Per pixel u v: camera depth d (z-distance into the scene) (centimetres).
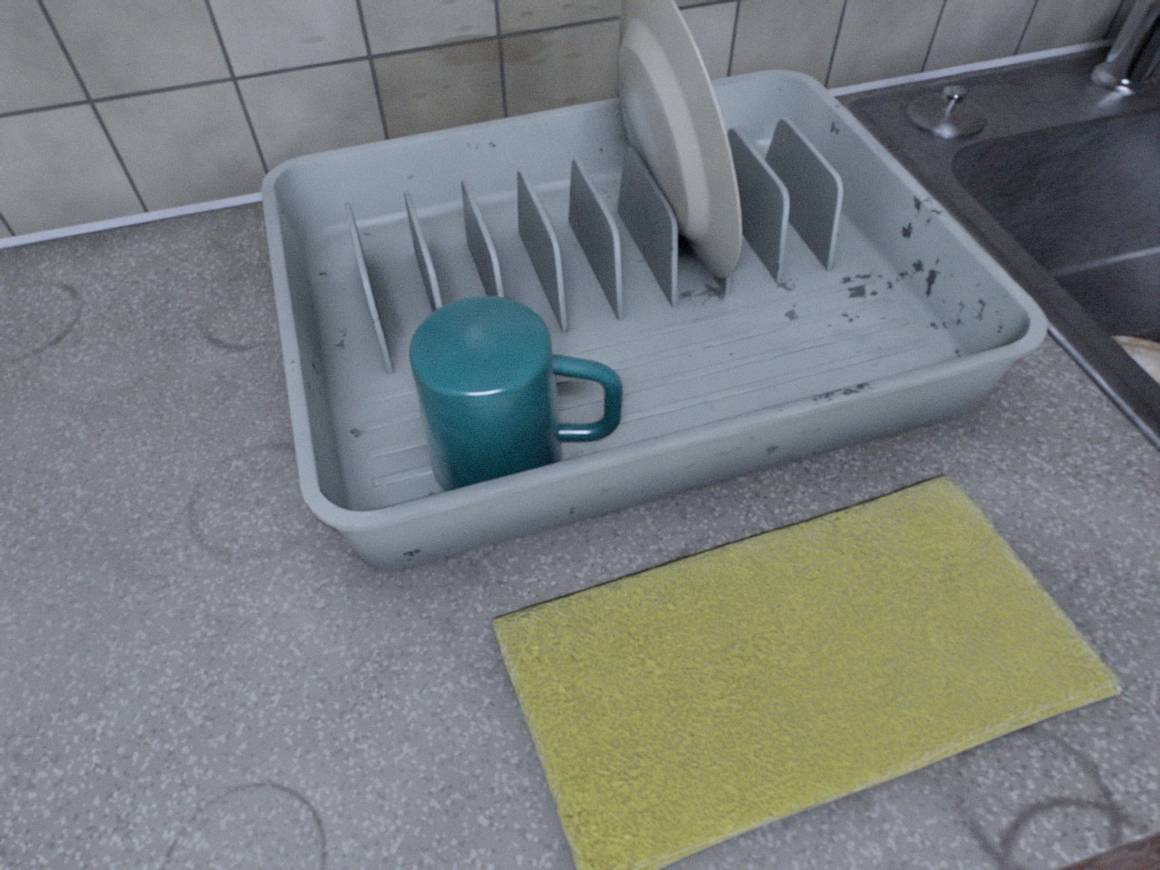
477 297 44.3
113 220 65.7
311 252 61.5
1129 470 49.4
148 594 45.5
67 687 42.3
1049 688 40.1
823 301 57.3
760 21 68.5
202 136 62.7
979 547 45.1
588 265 60.1
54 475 50.7
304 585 45.7
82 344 57.8
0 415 53.8
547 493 43.5
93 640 43.9
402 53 62.2
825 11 69.5
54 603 45.3
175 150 62.9
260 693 41.9
